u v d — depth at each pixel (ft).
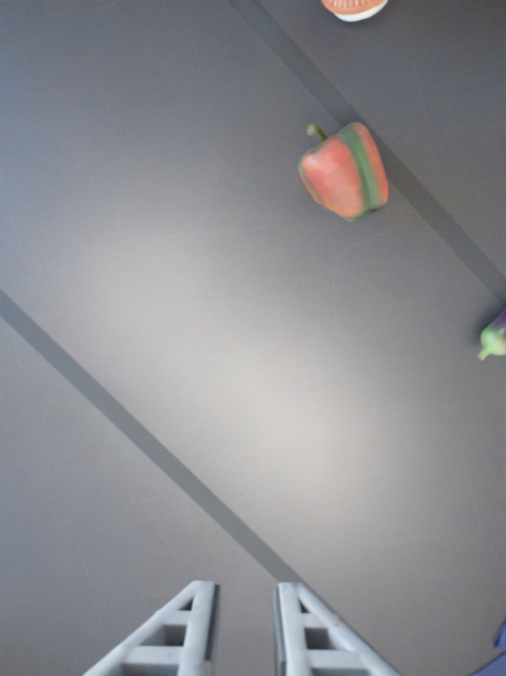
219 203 1.841
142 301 1.882
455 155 1.815
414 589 1.989
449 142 1.810
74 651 2.031
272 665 2.029
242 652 2.024
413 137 1.810
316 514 1.961
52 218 1.853
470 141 1.809
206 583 0.320
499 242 1.845
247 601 2.001
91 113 1.813
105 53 1.791
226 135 1.816
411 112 1.801
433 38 1.774
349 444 1.930
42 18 1.781
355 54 1.783
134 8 1.775
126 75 1.798
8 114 1.816
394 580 1.986
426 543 1.968
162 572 1.992
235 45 1.784
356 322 1.881
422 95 1.795
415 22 1.770
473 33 1.771
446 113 1.800
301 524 1.966
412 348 1.889
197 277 1.870
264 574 1.989
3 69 1.801
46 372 1.914
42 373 1.914
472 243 1.846
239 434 1.931
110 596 2.005
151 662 0.244
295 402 1.916
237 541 1.975
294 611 0.290
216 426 1.929
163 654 0.249
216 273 1.868
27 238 1.862
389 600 1.995
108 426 1.933
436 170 1.821
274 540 1.974
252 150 1.820
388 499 1.952
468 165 1.818
